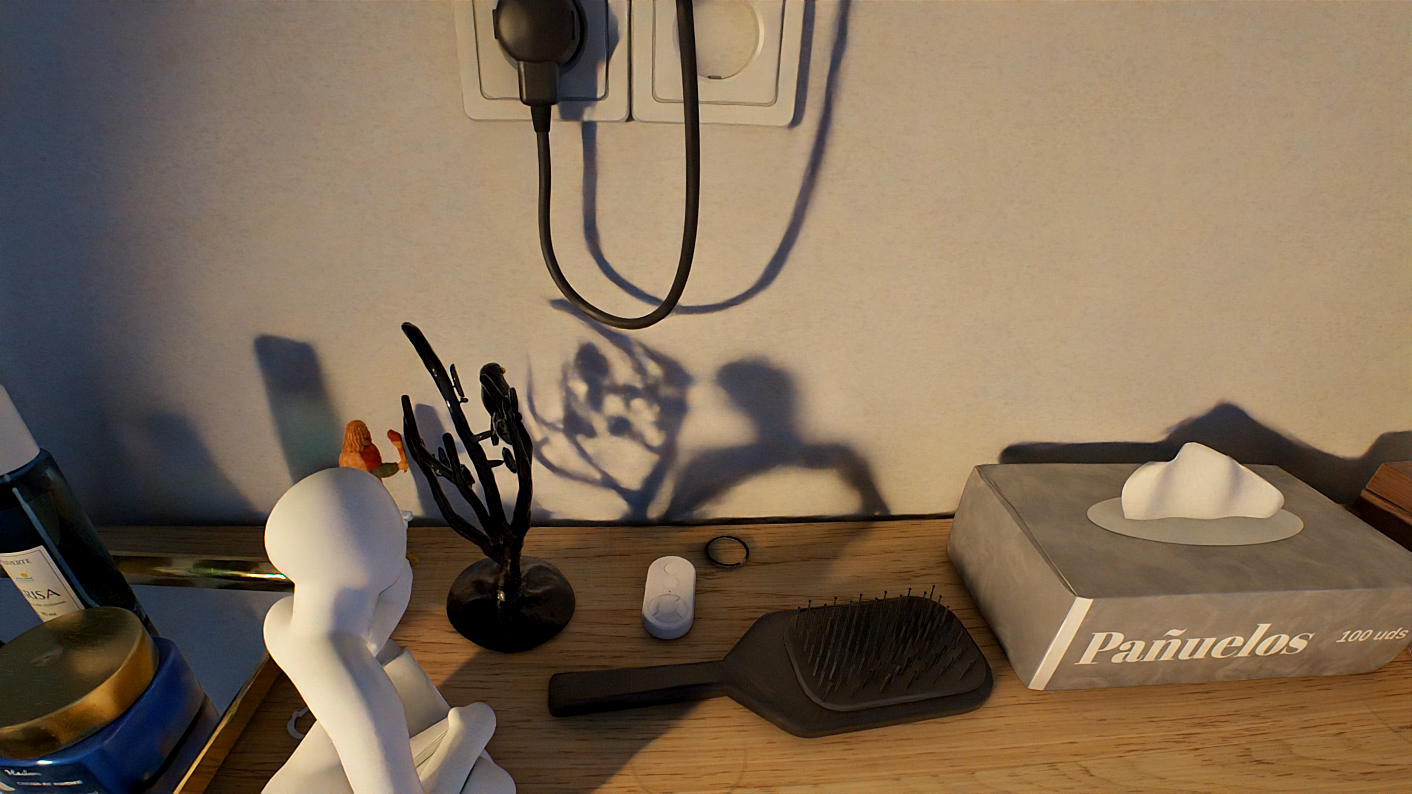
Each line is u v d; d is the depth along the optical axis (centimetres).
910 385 38.9
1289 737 27.7
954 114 30.7
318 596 17.4
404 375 36.3
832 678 29.2
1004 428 41.1
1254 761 26.6
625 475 41.0
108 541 37.5
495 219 32.1
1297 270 36.3
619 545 39.7
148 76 27.3
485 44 27.0
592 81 28.1
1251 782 25.7
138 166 29.3
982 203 33.1
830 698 28.2
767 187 32.1
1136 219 34.0
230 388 36.0
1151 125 31.4
